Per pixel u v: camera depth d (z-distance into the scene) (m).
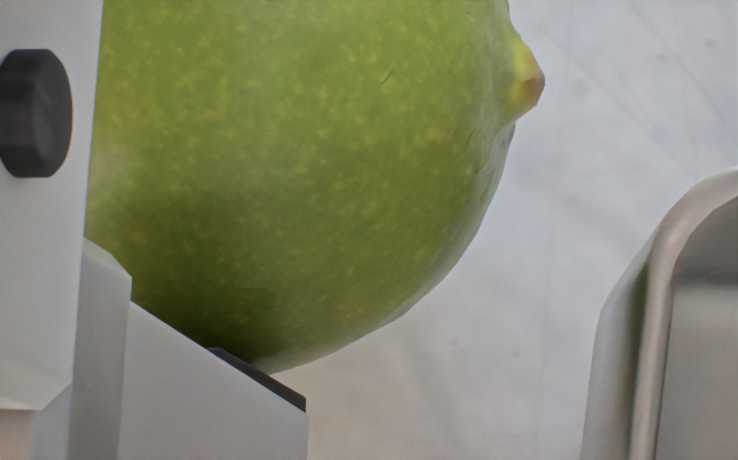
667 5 0.234
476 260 0.229
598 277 0.230
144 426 0.128
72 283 0.095
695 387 0.226
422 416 0.226
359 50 0.170
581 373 0.228
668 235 0.178
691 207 0.178
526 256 0.229
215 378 0.148
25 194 0.089
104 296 0.109
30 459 0.101
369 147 0.171
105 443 0.109
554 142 0.231
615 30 0.233
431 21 0.175
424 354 0.227
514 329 0.228
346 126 0.170
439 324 0.228
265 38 0.167
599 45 0.233
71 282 0.095
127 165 0.167
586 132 0.232
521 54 0.189
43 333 0.091
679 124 0.233
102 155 0.167
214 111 0.167
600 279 0.230
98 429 0.108
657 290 0.177
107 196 0.168
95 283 0.107
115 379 0.110
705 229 0.194
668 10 0.234
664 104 0.233
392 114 0.172
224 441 0.152
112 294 0.110
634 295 0.185
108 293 0.109
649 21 0.234
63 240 0.094
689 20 0.234
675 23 0.234
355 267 0.179
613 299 0.208
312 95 0.168
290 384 0.226
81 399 0.105
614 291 0.210
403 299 0.188
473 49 0.179
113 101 0.166
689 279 0.223
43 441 0.102
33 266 0.090
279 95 0.167
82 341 0.105
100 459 0.108
